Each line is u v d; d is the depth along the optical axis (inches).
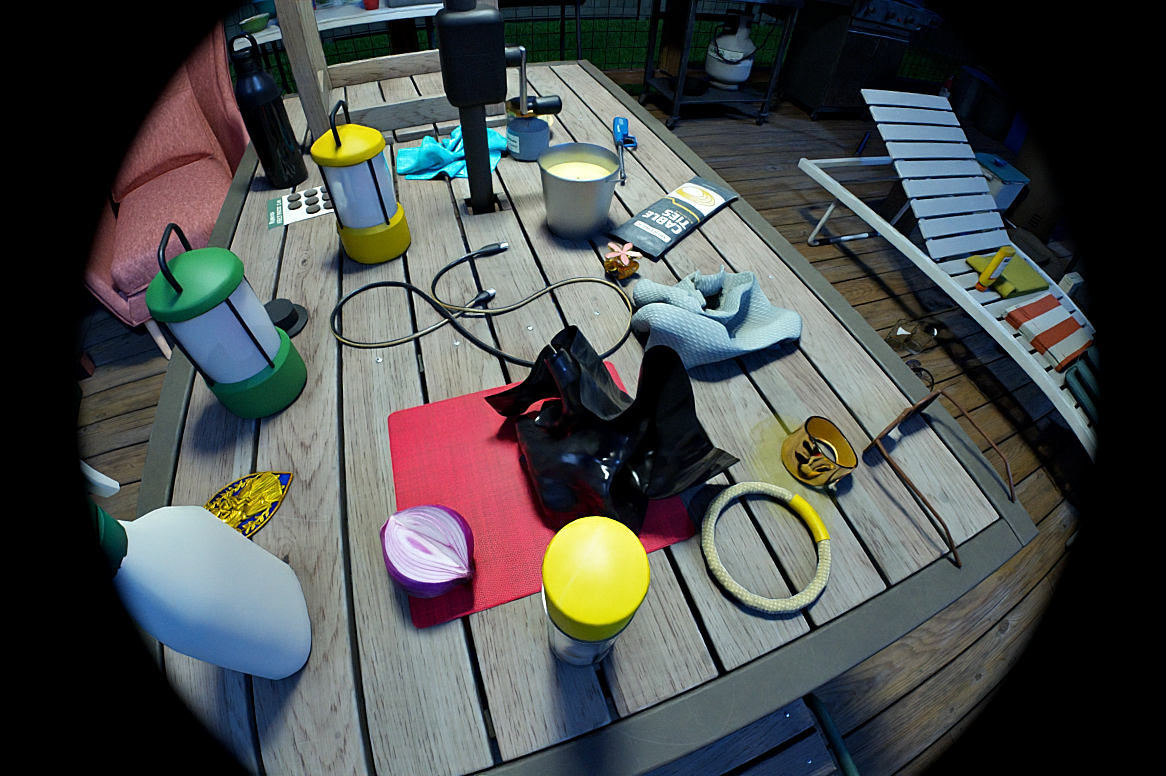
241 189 29.22
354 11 68.24
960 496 17.10
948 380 60.54
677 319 19.15
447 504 16.00
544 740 11.79
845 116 126.06
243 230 26.11
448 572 12.92
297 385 18.31
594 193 23.84
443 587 12.72
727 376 20.51
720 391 19.94
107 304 44.37
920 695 35.86
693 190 29.26
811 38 108.83
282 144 27.21
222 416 17.73
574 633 8.38
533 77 44.71
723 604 14.38
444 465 16.95
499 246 25.11
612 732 11.97
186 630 8.00
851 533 16.05
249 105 24.49
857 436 18.78
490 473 16.85
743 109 120.91
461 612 13.79
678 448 13.72
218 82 52.10
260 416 17.57
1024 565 43.43
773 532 16.00
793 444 17.38
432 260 24.70
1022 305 49.71
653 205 28.06
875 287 72.88
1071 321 48.72
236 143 56.04
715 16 102.51
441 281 23.62
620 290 23.62
